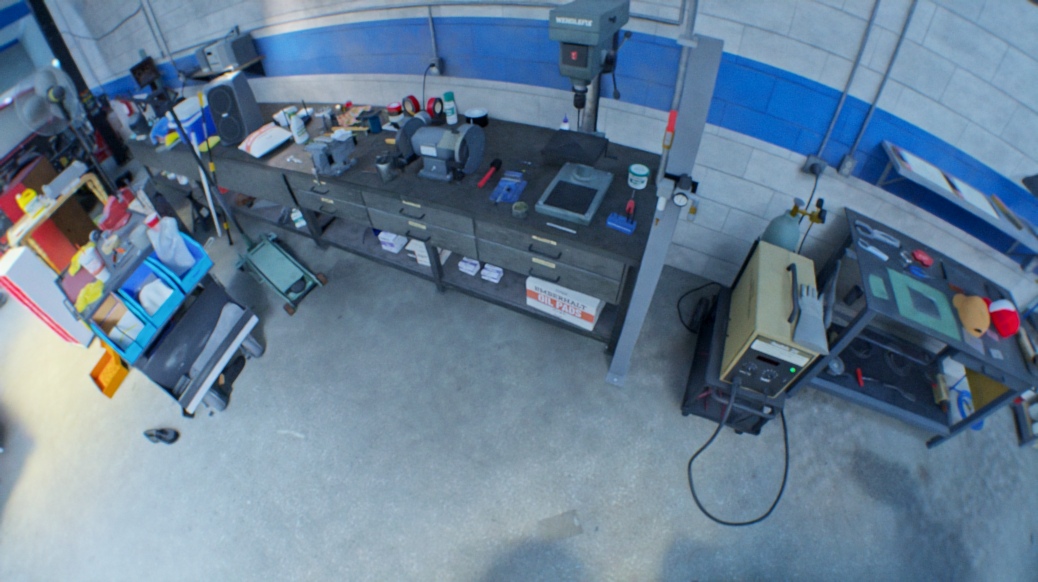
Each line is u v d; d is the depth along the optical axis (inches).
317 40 90.65
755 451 70.52
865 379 68.73
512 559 61.48
